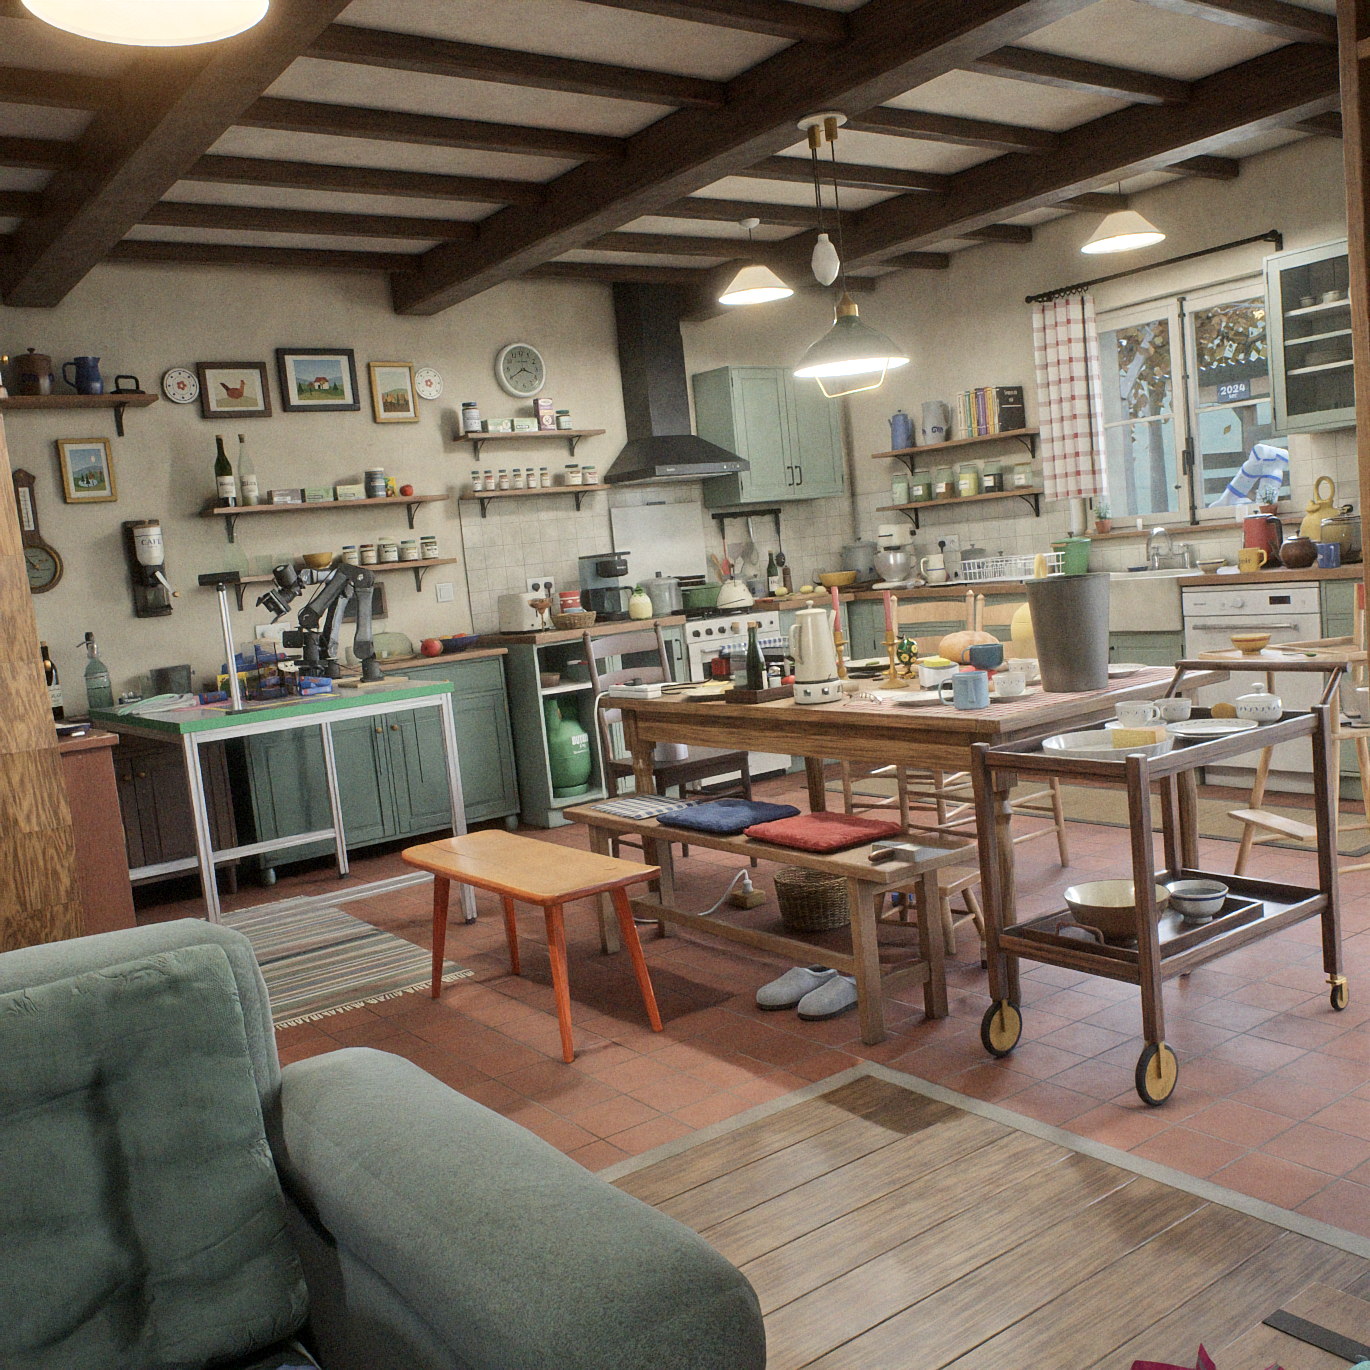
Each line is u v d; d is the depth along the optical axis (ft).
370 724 19.354
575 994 12.566
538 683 20.304
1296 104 14.434
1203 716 10.872
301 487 20.054
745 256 21.131
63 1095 4.473
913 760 11.506
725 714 13.276
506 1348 3.707
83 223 14.251
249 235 17.849
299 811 18.784
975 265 23.185
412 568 21.121
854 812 17.209
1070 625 11.399
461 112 13.932
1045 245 21.963
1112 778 8.950
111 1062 4.581
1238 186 19.169
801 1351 6.674
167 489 18.938
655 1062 10.678
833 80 12.564
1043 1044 10.251
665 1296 3.589
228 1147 4.653
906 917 13.639
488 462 21.842
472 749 20.314
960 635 13.892
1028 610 12.964
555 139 14.791
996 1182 8.183
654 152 14.923
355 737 19.232
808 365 13.039
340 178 15.295
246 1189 4.621
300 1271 4.711
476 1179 4.291
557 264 21.195
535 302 22.265
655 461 21.956
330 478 20.310
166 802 17.736
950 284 23.693
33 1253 4.233
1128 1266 7.133
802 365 13.124
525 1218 4.011
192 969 4.778
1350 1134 8.339
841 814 11.713
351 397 20.410
